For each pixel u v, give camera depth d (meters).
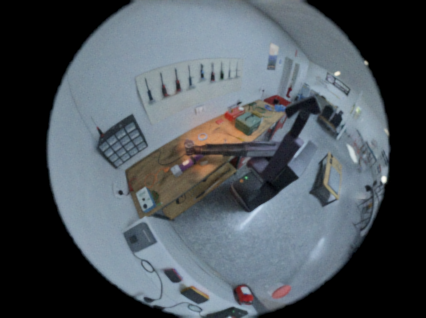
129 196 0.734
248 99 1.772
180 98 0.954
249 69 1.292
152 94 0.731
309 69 3.555
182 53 0.654
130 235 0.297
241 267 0.873
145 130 0.900
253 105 1.754
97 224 0.176
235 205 1.568
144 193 0.737
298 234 1.096
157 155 1.066
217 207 1.549
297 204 1.473
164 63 0.626
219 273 0.806
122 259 0.150
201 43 0.671
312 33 0.464
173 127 1.132
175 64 0.684
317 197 1.477
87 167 0.308
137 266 0.190
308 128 2.967
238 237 1.227
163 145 1.158
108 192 0.445
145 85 0.635
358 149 2.415
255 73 1.430
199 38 0.618
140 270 0.177
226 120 1.455
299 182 1.757
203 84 1.017
